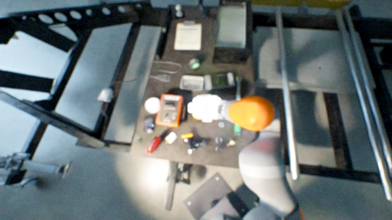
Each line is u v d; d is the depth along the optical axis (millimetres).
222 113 587
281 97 1094
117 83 1194
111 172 1356
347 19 1134
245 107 412
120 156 1403
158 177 1330
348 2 1600
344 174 796
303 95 1557
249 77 1004
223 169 1336
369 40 1238
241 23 1065
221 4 1133
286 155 955
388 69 1559
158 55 1041
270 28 1220
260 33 1206
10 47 1912
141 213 1239
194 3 2085
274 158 375
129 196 1285
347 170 892
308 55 1115
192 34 1149
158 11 1299
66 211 1261
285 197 370
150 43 1862
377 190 1243
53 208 1272
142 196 1282
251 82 990
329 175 797
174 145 868
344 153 945
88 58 1812
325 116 1473
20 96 1659
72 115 1561
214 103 769
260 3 1723
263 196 398
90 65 1775
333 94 1086
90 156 1411
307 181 1282
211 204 1191
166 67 1058
